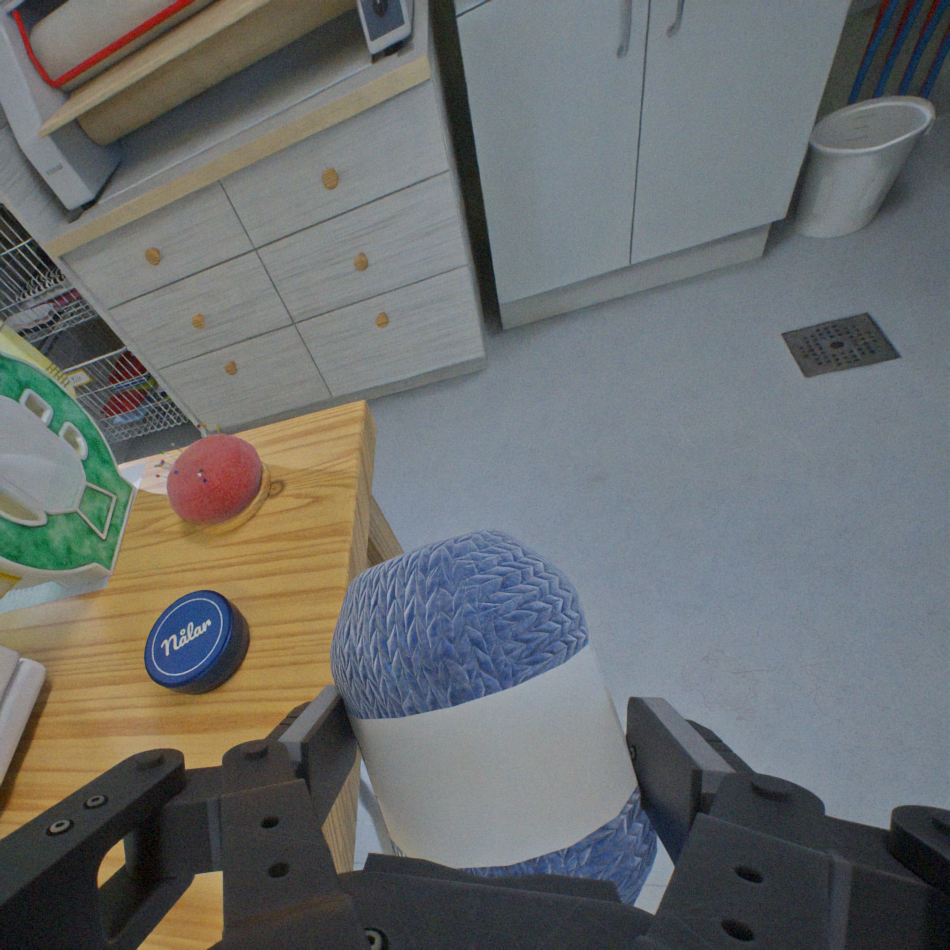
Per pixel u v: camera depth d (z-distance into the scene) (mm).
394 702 103
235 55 986
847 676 774
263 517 330
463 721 97
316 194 1028
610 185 1106
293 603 284
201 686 261
